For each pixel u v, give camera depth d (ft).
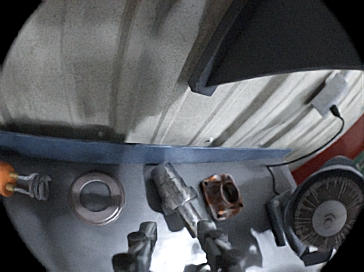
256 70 0.290
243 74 0.328
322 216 0.426
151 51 0.461
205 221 0.309
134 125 0.782
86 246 0.430
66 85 0.448
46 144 0.487
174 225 0.695
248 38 0.306
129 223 0.606
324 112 0.804
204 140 1.112
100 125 0.711
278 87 0.688
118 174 0.750
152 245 0.241
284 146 1.914
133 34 0.349
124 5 0.302
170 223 0.694
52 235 0.365
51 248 0.316
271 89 0.722
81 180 0.600
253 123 1.070
